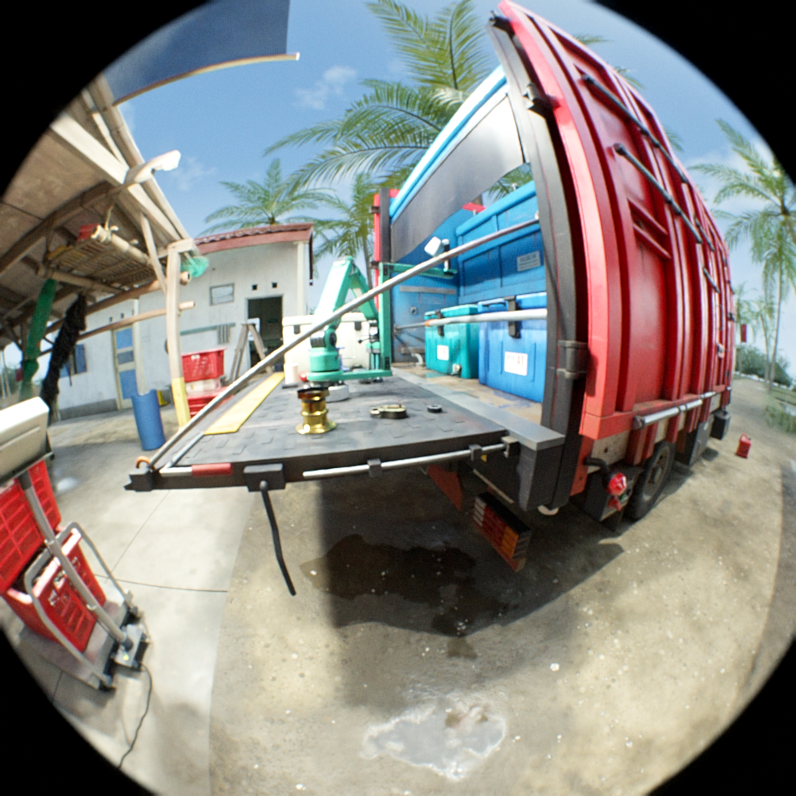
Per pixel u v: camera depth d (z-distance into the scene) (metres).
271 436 0.622
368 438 0.611
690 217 0.503
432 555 1.183
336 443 0.584
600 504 0.748
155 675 0.358
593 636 0.603
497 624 0.772
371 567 1.112
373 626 0.802
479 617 0.816
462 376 1.450
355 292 1.142
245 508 1.498
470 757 0.296
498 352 1.104
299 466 0.526
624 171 0.400
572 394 0.556
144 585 0.726
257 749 0.265
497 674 0.568
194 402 2.583
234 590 0.879
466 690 0.528
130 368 4.352
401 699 0.513
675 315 0.535
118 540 0.924
